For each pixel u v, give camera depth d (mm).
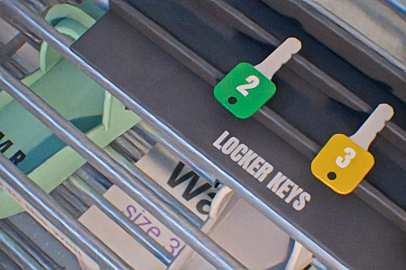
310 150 433
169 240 797
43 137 674
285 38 475
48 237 1293
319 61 468
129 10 468
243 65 450
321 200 433
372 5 687
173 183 822
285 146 446
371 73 457
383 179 438
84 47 471
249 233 643
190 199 815
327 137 448
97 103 690
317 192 435
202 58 455
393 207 418
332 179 422
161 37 461
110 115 668
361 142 431
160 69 465
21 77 733
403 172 440
